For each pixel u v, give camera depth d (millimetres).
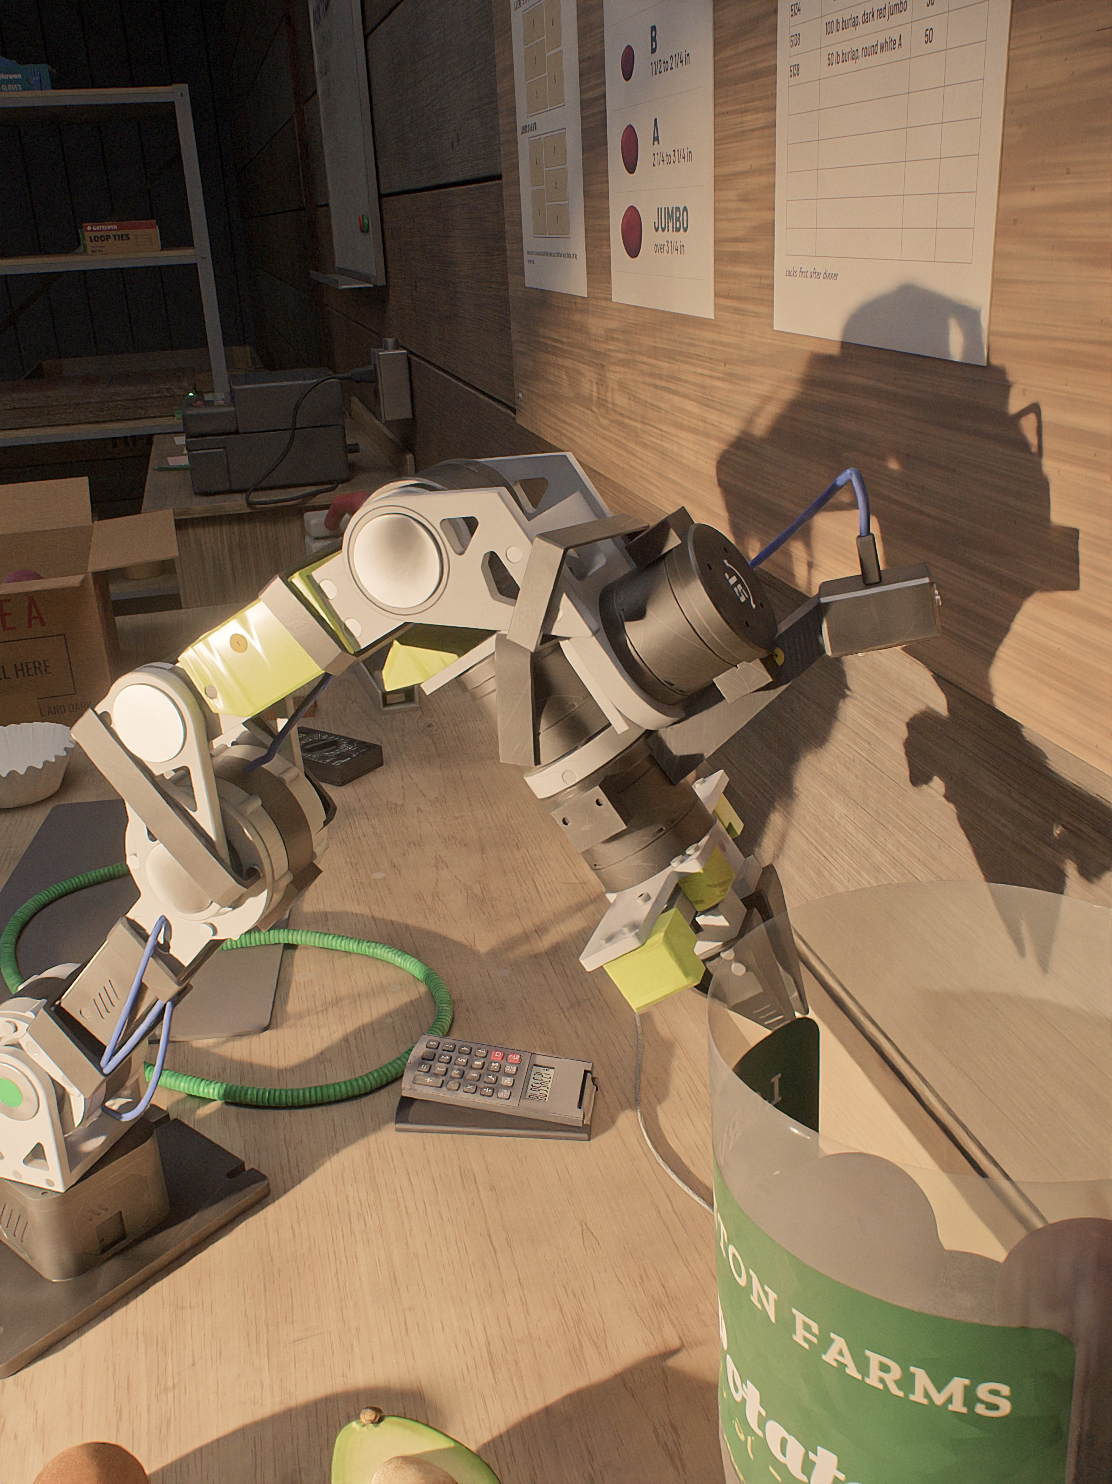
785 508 757
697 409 873
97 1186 737
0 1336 703
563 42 1048
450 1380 674
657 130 871
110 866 1203
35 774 1353
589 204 1044
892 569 518
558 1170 817
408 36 1809
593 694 508
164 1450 644
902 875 716
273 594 533
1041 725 539
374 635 530
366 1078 894
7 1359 689
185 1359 695
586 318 1095
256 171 5887
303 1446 642
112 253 3262
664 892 509
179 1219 779
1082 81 461
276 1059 940
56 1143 708
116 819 1329
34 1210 721
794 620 507
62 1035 669
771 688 512
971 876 645
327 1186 814
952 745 645
